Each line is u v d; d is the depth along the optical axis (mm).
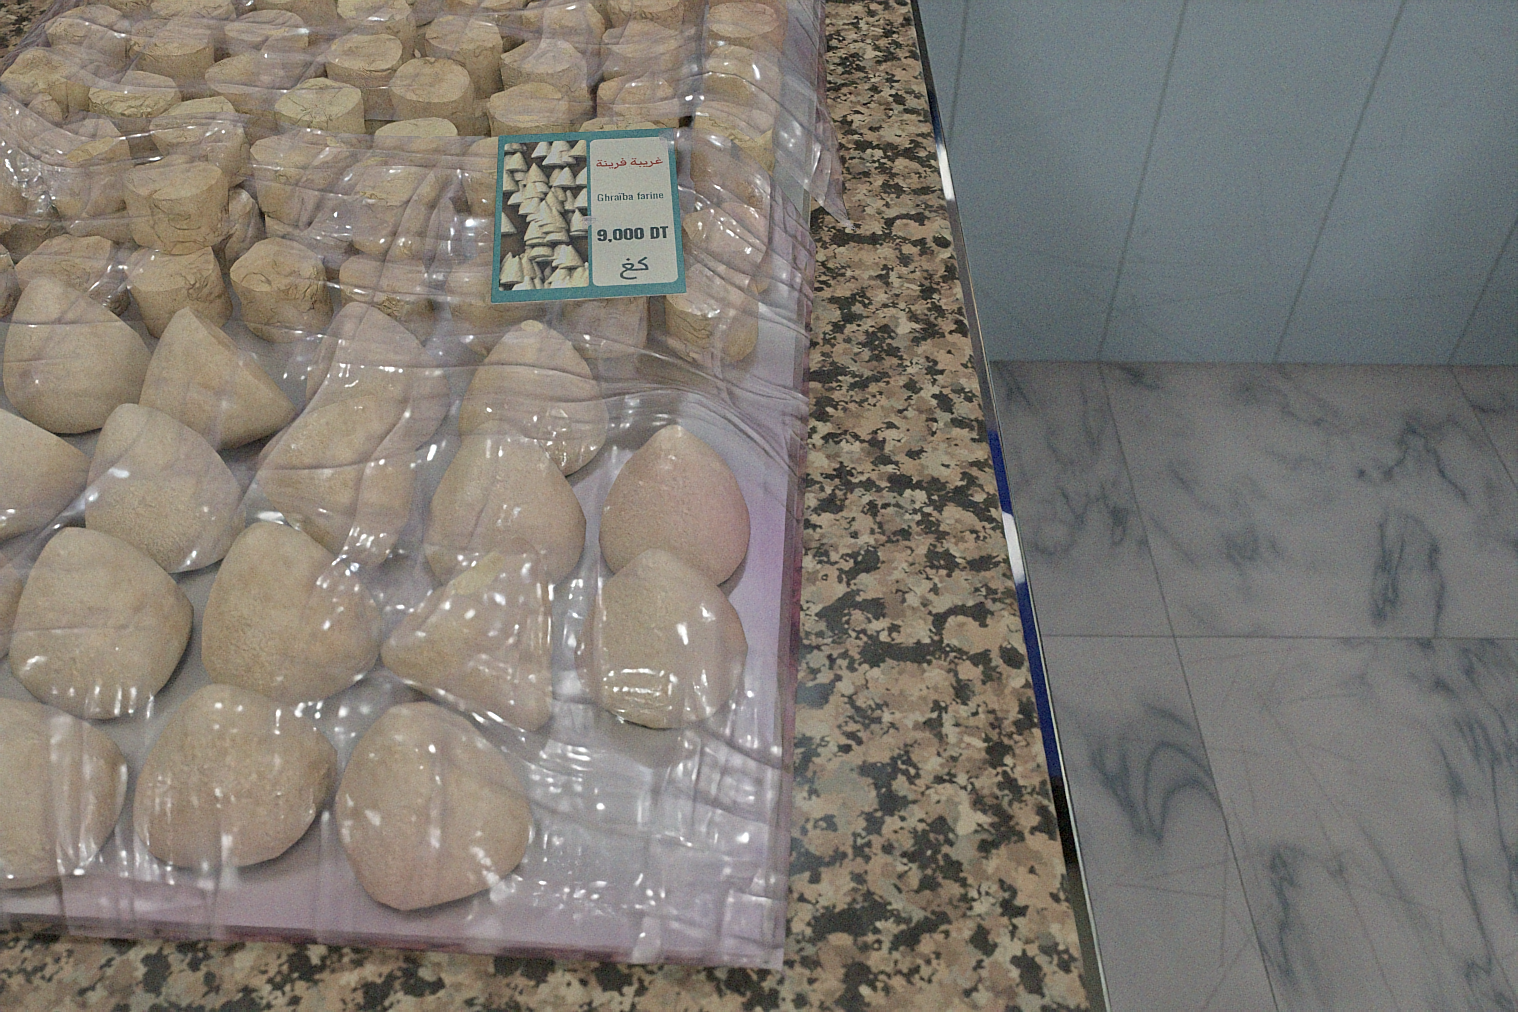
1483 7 1583
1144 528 1721
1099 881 1375
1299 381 1928
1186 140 1702
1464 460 1820
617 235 553
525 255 545
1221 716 1520
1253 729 1509
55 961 395
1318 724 1515
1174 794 1448
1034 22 1592
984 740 455
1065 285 1857
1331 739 1501
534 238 551
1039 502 1749
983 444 556
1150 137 1699
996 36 1603
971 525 524
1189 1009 1284
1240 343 1930
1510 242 1813
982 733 457
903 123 732
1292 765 1477
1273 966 1315
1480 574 1677
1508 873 1390
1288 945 1331
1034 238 1803
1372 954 1326
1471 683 1559
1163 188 1750
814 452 551
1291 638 1600
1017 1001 392
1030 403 1884
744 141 609
